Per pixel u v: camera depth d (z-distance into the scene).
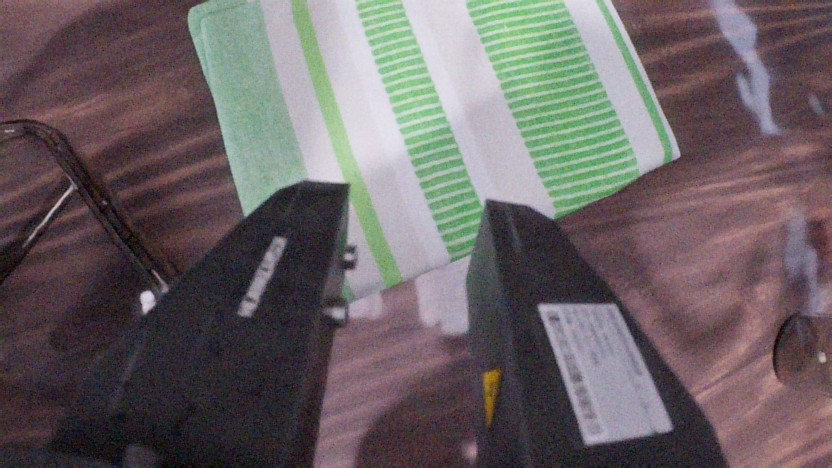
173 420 0.053
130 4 0.223
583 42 0.243
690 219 0.265
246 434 0.054
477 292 0.102
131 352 0.060
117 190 0.216
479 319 0.097
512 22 0.243
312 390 0.069
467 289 0.114
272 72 0.223
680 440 0.061
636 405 0.065
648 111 0.239
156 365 0.059
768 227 0.276
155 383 0.057
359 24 0.231
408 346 0.233
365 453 0.226
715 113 0.276
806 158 0.289
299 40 0.226
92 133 0.215
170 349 0.062
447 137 0.233
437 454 0.231
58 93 0.213
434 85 0.235
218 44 0.211
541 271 0.088
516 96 0.242
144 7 0.225
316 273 0.079
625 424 0.062
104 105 0.218
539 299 0.081
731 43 0.285
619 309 0.082
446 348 0.236
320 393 0.081
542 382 0.067
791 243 0.280
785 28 0.299
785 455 0.267
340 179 0.226
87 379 0.054
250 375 0.061
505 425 0.068
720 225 0.268
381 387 0.230
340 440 0.224
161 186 0.220
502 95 0.242
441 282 0.238
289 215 0.090
